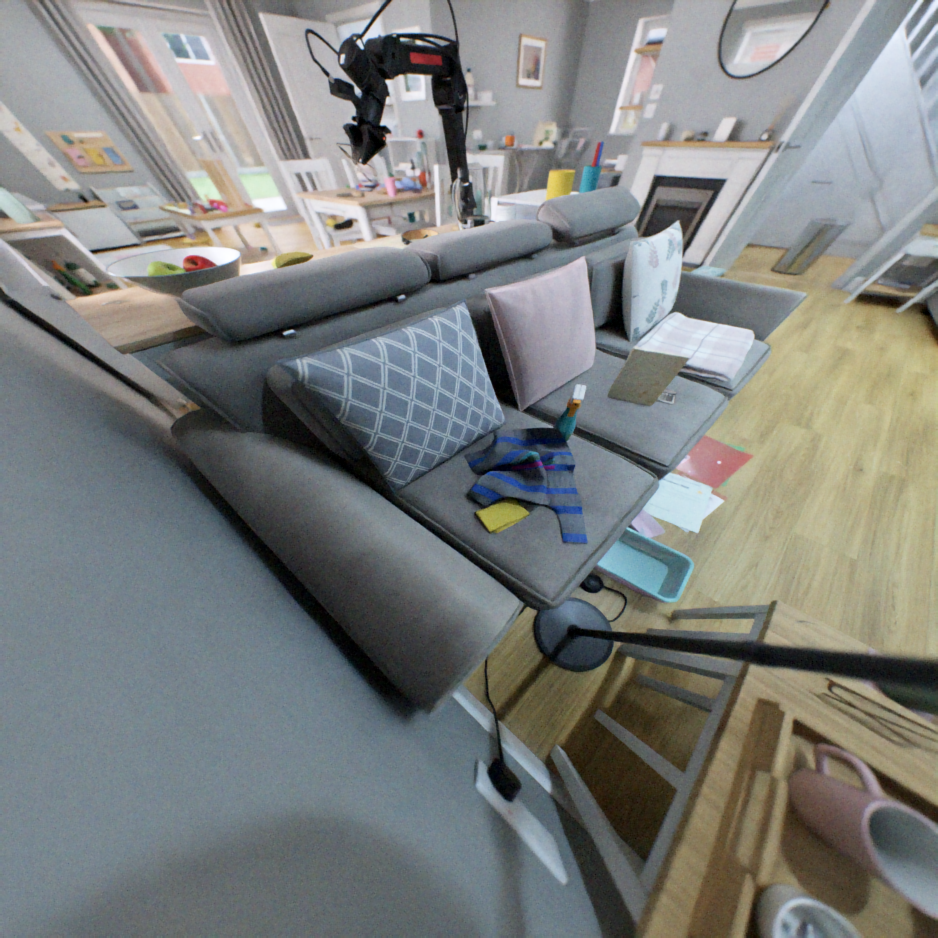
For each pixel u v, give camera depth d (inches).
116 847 5.29
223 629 12.55
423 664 14.94
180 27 134.66
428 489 28.84
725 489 48.80
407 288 29.13
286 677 12.79
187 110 149.60
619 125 185.17
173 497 21.13
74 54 116.95
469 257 31.68
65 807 5.27
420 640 15.50
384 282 27.01
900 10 66.42
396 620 16.19
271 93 155.09
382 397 21.73
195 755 7.52
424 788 12.97
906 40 94.65
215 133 159.99
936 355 76.48
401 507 29.89
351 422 22.38
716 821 13.58
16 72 115.33
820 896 12.08
